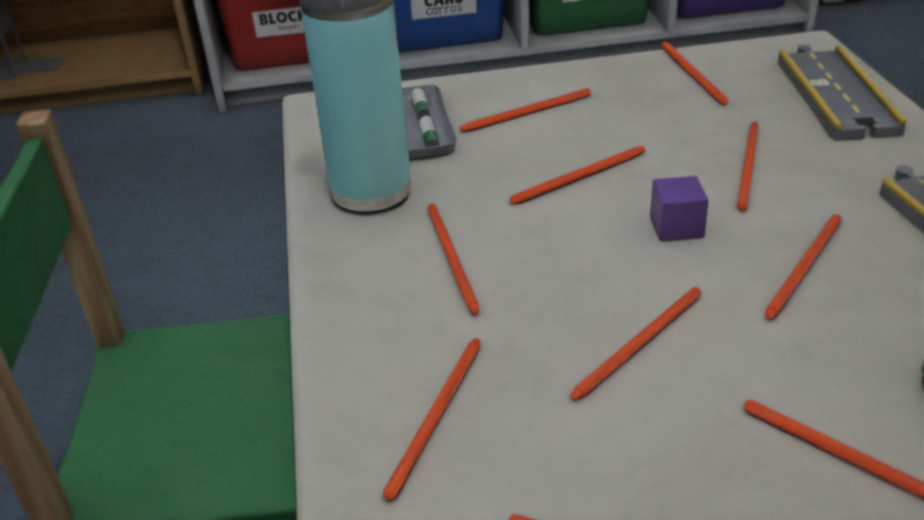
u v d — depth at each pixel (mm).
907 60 2242
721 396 673
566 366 705
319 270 816
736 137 962
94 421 994
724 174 908
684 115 1005
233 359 1061
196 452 952
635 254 812
